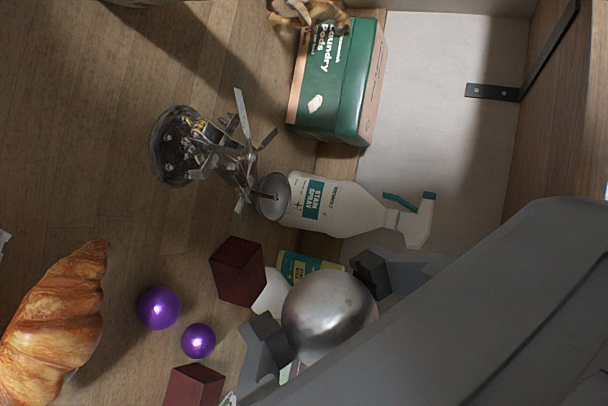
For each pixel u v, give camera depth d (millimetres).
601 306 88
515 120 623
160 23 305
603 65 281
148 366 370
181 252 393
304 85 557
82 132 257
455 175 654
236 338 552
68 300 188
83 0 234
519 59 627
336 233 566
